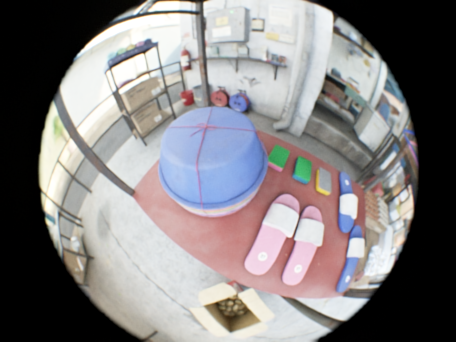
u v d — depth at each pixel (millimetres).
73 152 1356
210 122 283
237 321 282
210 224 319
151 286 455
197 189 234
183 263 619
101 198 827
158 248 660
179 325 244
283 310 352
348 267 157
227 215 334
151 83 900
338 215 298
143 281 464
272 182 392
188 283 530
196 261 636
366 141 860
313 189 371
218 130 264
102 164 206
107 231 638
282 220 266
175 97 2102
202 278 564
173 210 339
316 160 448
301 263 222
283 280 203
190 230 307
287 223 260
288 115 1101
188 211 339
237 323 260
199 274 581
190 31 791
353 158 1060
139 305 276
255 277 229
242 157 230
